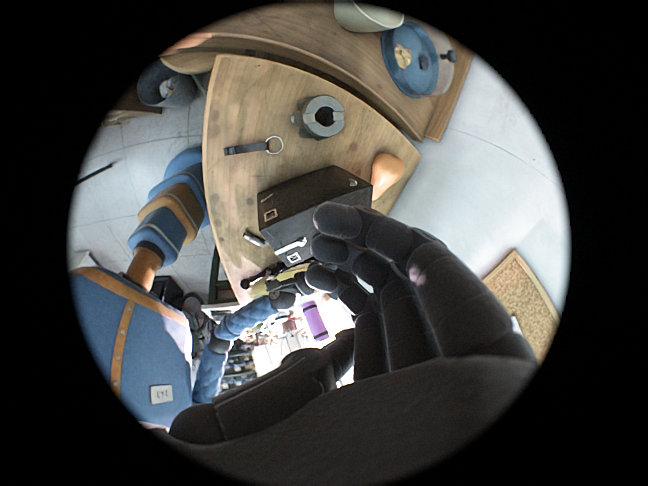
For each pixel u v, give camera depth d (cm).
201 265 123.9
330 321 76.9
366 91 13.2
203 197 48.5
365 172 24.5
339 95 11.7
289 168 18.9
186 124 37.0
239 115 10.1
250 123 11.5
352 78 10.5
